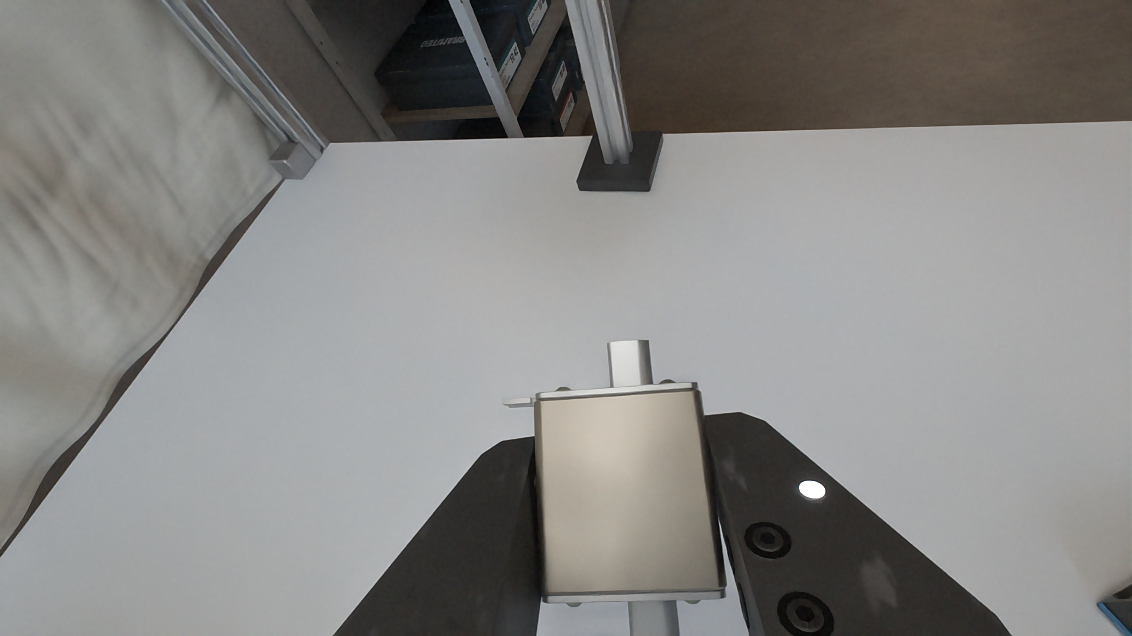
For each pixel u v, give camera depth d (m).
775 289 0.308
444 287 0.384
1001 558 0.211
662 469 0.121
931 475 0.234
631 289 0.337
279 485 0.326
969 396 0.248
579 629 0.238
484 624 0.089
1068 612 0.197
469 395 0.325
